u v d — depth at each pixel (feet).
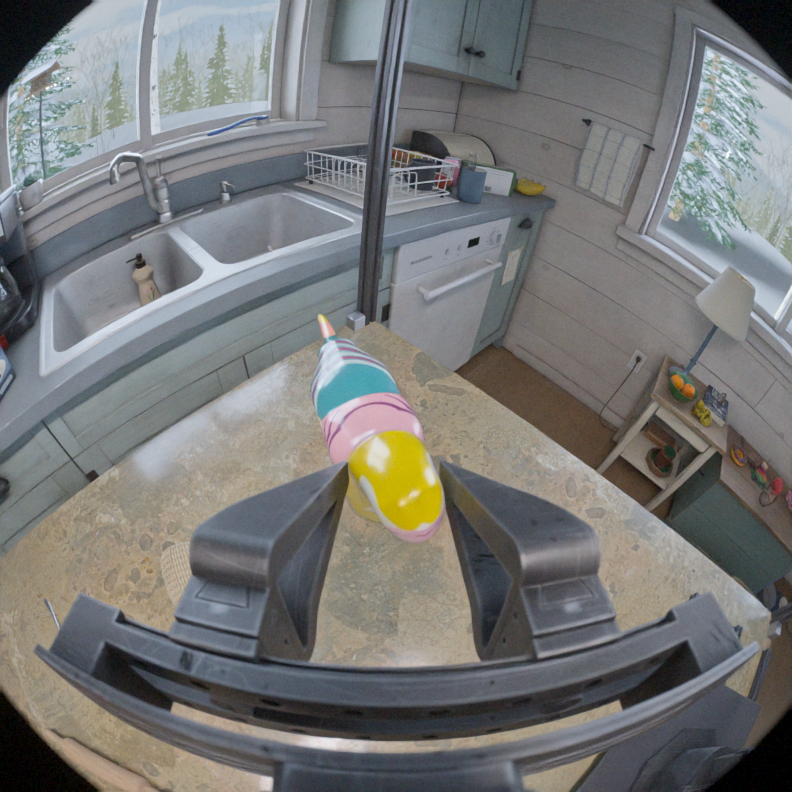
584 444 5.377
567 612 0.191
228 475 1.598
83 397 1.574
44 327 1.583
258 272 2.125
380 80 1.351
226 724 0.825
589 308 5.142
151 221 2.751
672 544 1.533
